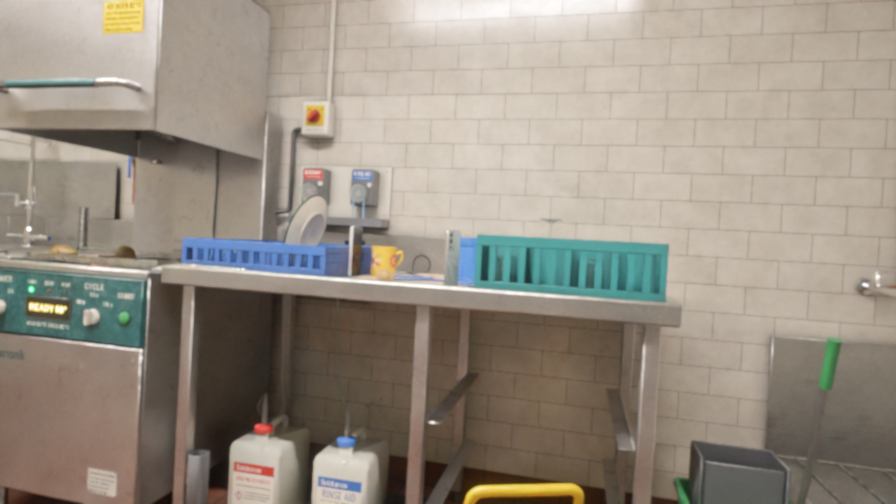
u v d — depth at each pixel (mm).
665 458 2030
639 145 2054
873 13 1871
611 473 1889
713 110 1993
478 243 1527
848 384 1858
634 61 2059
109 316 1695
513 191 2169
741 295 1969
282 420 1995
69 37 1744
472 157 2209
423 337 1524
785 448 1904
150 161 2364
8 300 1793
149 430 1721
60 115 1752
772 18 1946
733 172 1976
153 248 2395
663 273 1410
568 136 2118
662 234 2034
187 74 1802
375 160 2311
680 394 2018
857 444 1852
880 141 1865
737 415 1971
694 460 1562
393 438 2289
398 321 2285
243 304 2172
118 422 1689
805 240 1920
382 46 2304
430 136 2252
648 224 2046
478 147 2204
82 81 1636
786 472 1447
